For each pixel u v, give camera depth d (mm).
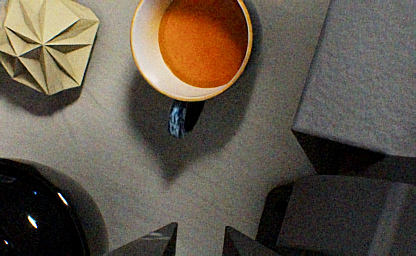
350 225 66
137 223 523
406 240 62
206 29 468
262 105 491
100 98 523
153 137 514
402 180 69
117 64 517
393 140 71
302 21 479
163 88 454
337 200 69
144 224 522
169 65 476
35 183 460
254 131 494
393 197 64
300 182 77
